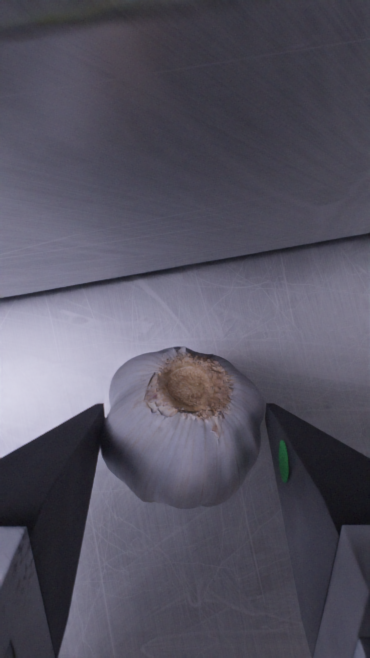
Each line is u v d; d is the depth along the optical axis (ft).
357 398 0.728
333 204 0.497
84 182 0.318
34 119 0.232
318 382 0.726
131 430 0.354
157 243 0.515
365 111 0.294
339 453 0.306
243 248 0.628
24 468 0.281
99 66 0.202
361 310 0.741
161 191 0.362
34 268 0.519
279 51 0.216
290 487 0.323
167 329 0.714
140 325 0.711
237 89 0.241
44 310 0.701
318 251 0.744
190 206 0.411
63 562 0.280
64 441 0.325
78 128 0.248
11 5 0.167
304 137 0.315
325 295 0.739
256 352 0.722
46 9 0.170
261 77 0.234
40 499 0.243
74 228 0.409
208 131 0.280
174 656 0.673
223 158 0.323
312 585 0.267
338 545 0.224
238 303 0.726
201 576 0.686
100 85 0.215
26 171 0.285
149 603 0.677
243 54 0.213
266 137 0.303
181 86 0.228
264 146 0.317
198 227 0.483
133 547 0.682
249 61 0.219
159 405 0.352
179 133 0.275
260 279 0.732
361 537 0.212
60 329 0.701
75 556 0.311
